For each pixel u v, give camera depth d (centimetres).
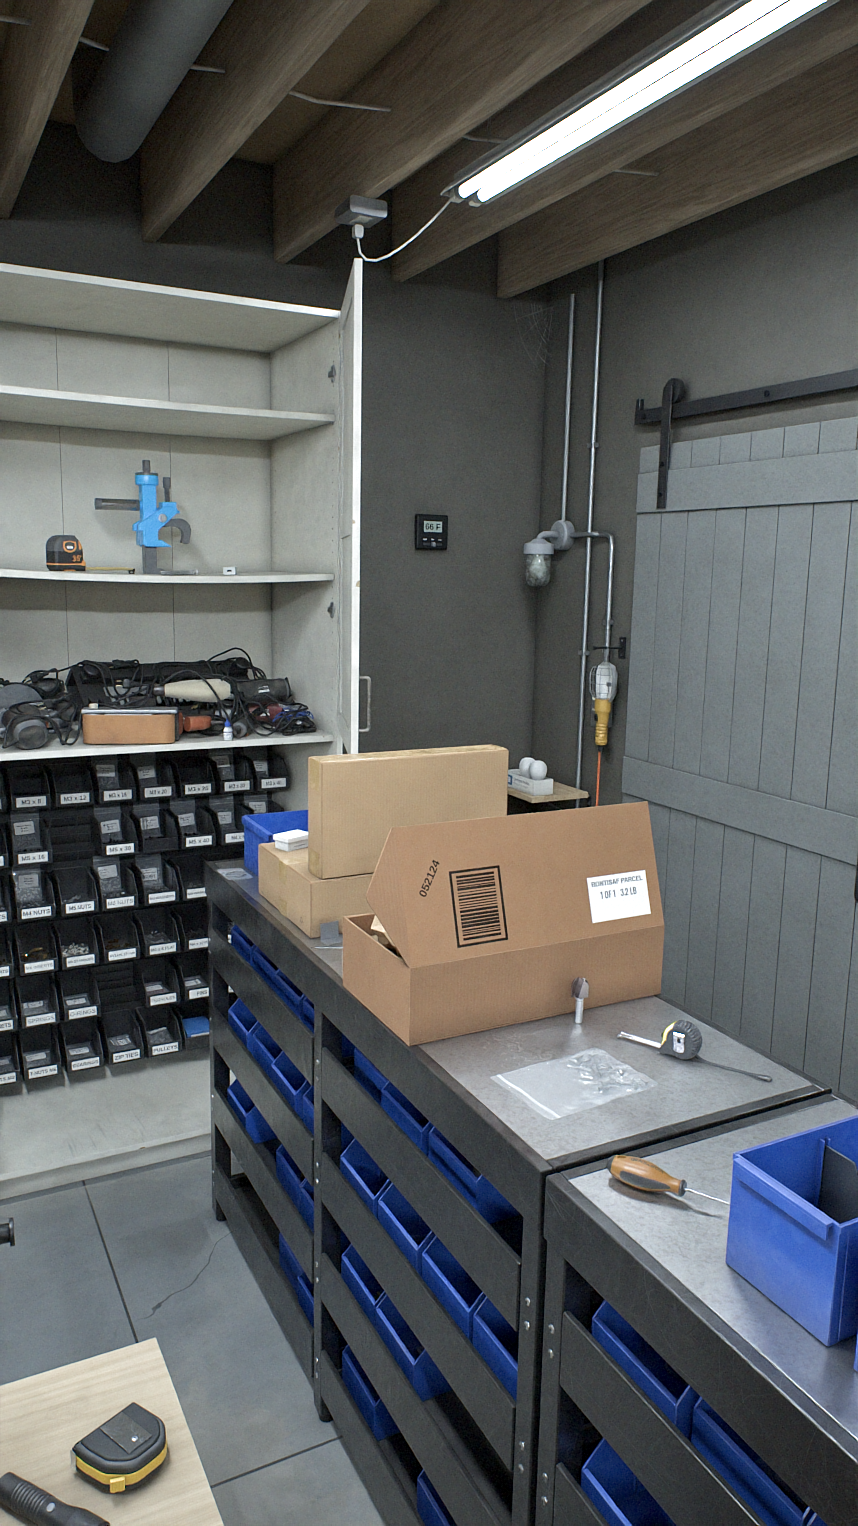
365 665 368.2
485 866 168.6
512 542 387.6
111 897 317.3
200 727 290.0
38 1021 313.2
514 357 375.8
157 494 324.2
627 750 344.7
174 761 338.6
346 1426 196.3
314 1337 210.1
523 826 172.8
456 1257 151.6
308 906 208.6
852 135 234.4
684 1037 159.3
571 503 372.9
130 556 323.5
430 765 215.7
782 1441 95.3
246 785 331.4
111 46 221.0
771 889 291.7
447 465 370.5
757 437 286.2
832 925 273.4
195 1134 302.9
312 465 307.1
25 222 298.0
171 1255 261.5
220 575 293.2
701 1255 114.1
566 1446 131.6
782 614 282.1
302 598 320.9
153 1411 117.2
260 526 340.7
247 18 220.6
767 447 283.2
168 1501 106.0
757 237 288.7
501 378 374.8
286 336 308.3
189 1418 211.7
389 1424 196.5
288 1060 237.9
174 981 336.9
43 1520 101.5
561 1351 128.1
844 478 260.5
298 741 300.4
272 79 210.0
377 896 159.6
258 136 304.8
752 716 294.1
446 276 359.0
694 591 311.9
